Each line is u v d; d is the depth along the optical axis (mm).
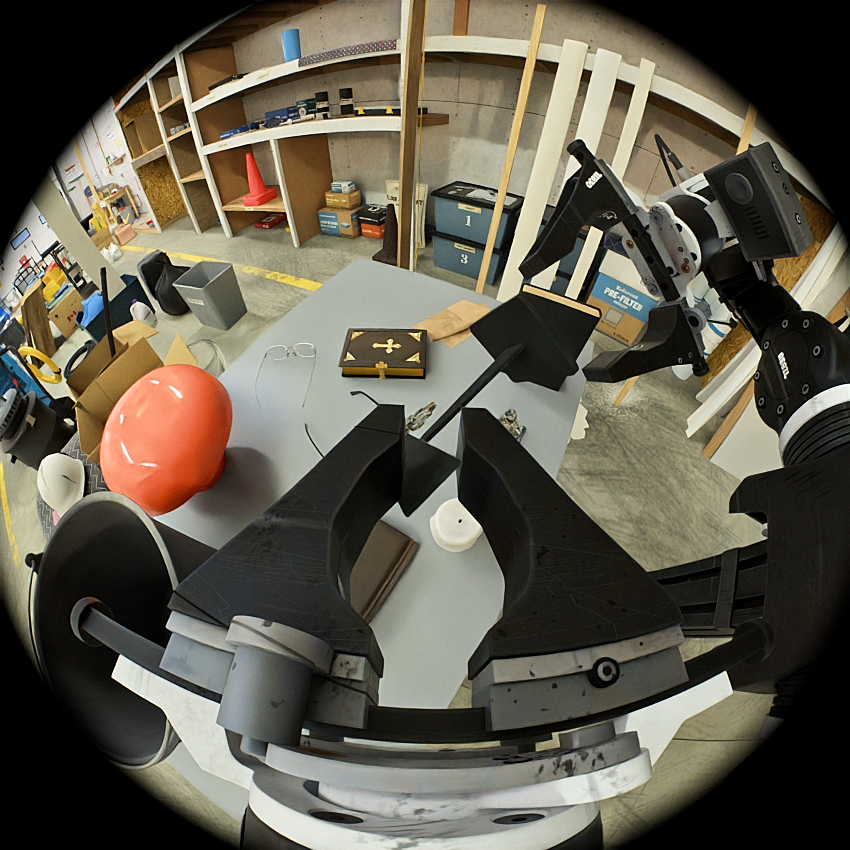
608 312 1731
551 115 833
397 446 88
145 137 1687
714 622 134
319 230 2494
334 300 771
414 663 374
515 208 1572
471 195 1651
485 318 154
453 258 2034
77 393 1158
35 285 1342
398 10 792
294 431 563
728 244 135
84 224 1962
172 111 1406
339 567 63
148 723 158
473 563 455
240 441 547
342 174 2197
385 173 2063
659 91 535
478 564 455
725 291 226
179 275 1721
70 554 199
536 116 1257
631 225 139
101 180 3289
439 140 1665
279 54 1175
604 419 1510
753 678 68
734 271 178
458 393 621
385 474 88
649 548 1154
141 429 326
